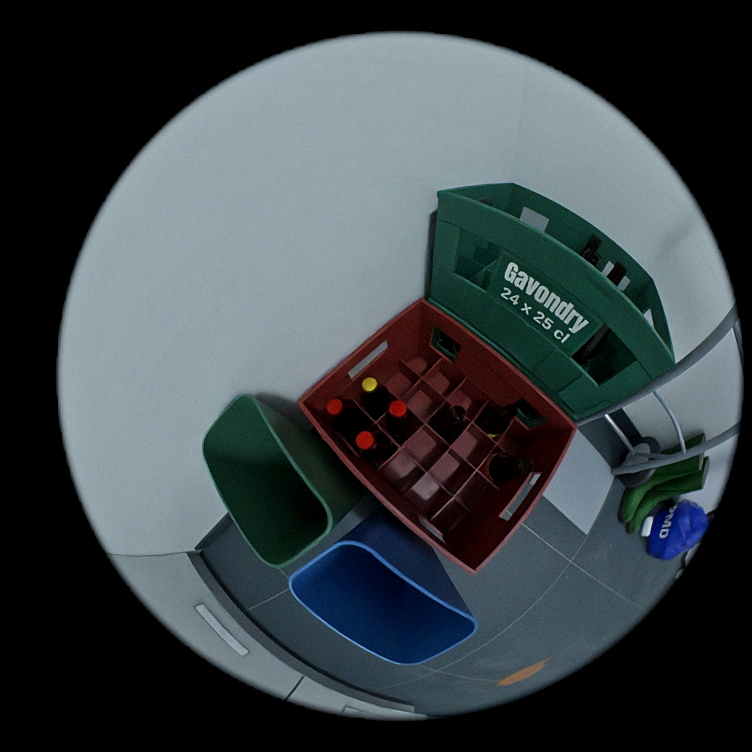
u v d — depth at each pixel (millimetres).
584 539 357
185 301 117
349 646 243
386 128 120
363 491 390
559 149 165
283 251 174
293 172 114
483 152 220
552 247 172
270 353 253
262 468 296
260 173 93
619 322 153
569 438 297
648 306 186
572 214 257
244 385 246
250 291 175
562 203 279
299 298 235
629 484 331
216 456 207
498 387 432
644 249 172
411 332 496
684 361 120
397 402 357
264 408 224
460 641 90
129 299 59
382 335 405
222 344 183
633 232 173
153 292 81
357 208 197
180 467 193
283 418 274
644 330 124
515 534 412
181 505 214
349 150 127
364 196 189
